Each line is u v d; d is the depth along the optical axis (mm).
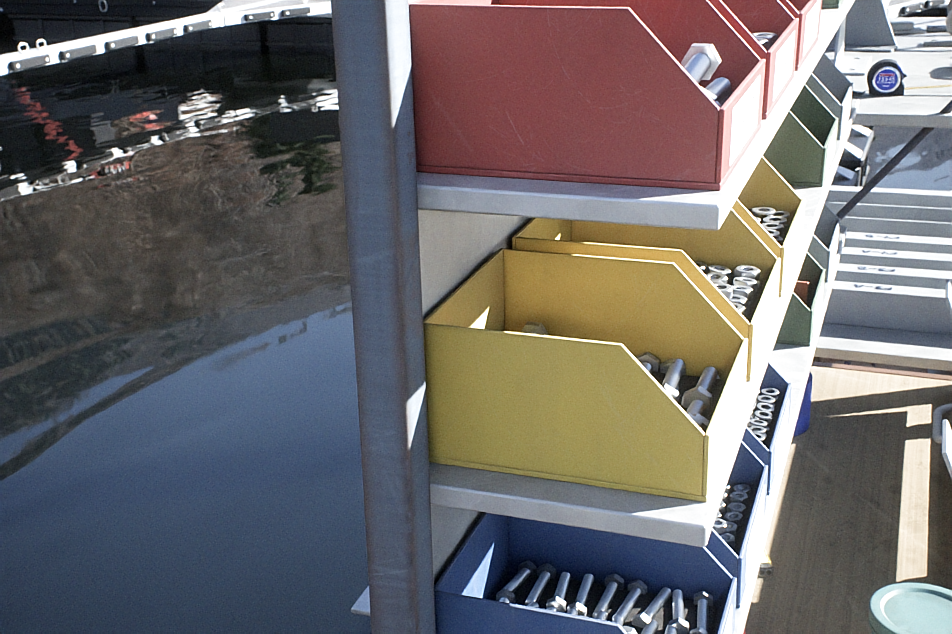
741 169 682
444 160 684
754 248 976
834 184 7105
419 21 662
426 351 730
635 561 904
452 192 662
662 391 689
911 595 1205
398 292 659
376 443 696
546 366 707
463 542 855
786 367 1332
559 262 843
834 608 1339
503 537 921
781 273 1005
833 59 2132
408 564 717
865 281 2129
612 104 643
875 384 1870
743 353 803
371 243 654
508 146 669
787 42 854
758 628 1306
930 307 2014
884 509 1529
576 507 703
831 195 2661
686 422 690
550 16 638
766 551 1443
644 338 842
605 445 712
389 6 610
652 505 702
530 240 875
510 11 644
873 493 1565
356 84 626
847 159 7671
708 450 692
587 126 651
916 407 1794
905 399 1819
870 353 1959
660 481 708
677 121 635
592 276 839
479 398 729
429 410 743
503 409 726
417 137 685
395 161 635
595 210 639
